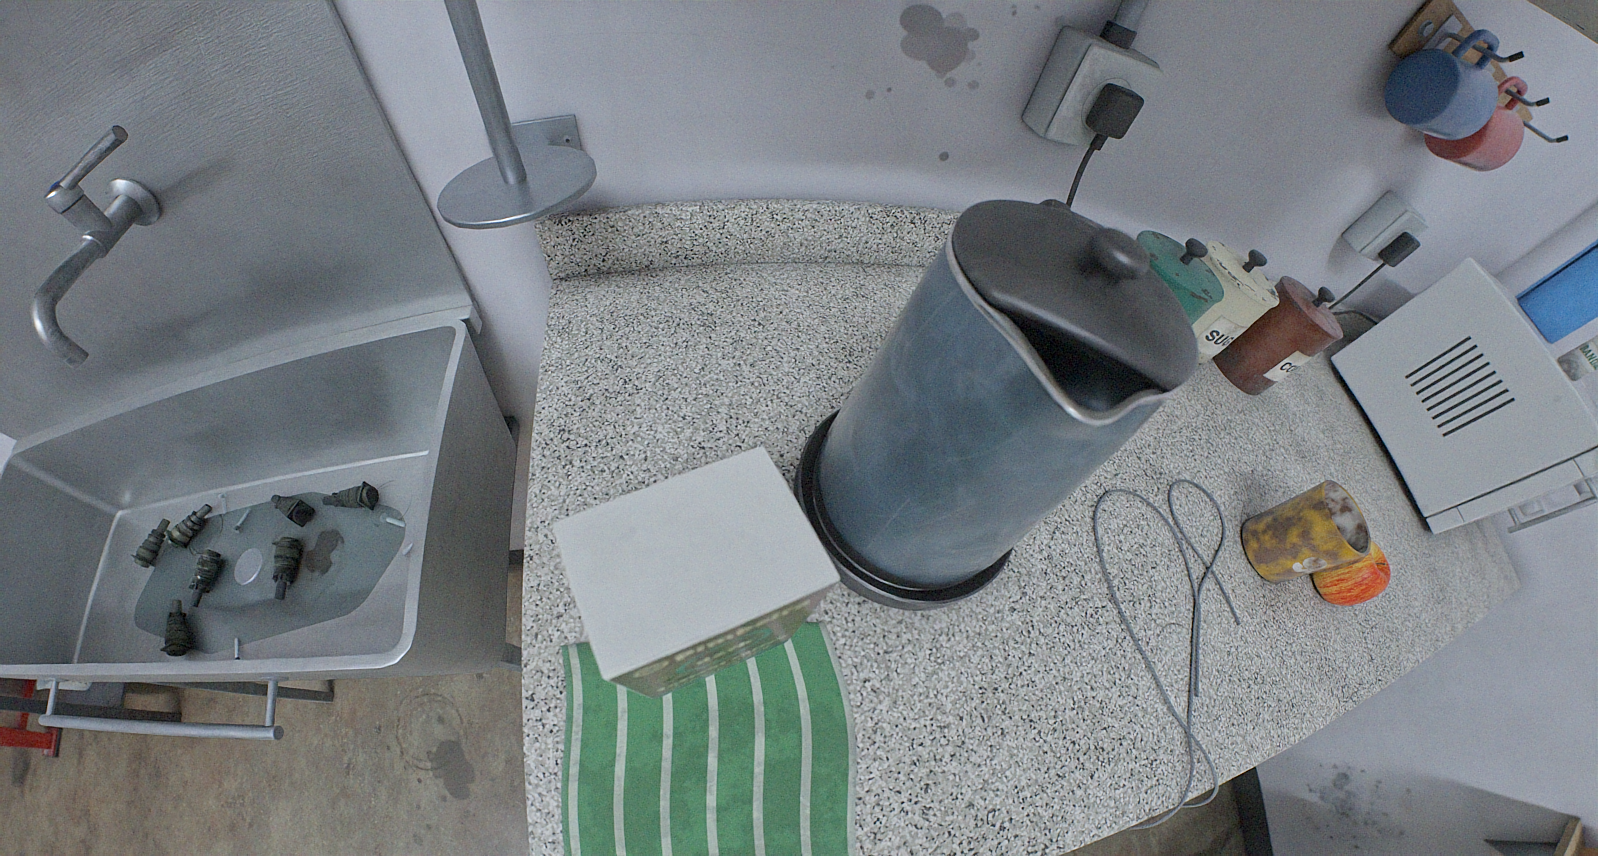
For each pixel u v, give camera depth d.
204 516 0.550
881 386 0.217
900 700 0.295
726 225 0.404
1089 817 0.265
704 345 0.403
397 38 0.211
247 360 0.423
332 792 0.988
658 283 0.435
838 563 0.306
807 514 0.318
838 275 0.451
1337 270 0.419
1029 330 0.235
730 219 0.398
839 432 0.275
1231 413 0.423
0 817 0.755
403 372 0.481
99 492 0.504
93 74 0.132
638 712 0.287
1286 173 0.307
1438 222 0.292
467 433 0.446
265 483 0.589
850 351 0.408
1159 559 0.342
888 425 0.217
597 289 0.430
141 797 0.898
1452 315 0.294
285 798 0.966
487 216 0.253
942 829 0.264
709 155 0.349
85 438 0.406
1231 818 1.009
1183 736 0.285
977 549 0.243
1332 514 0.292
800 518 0.186
